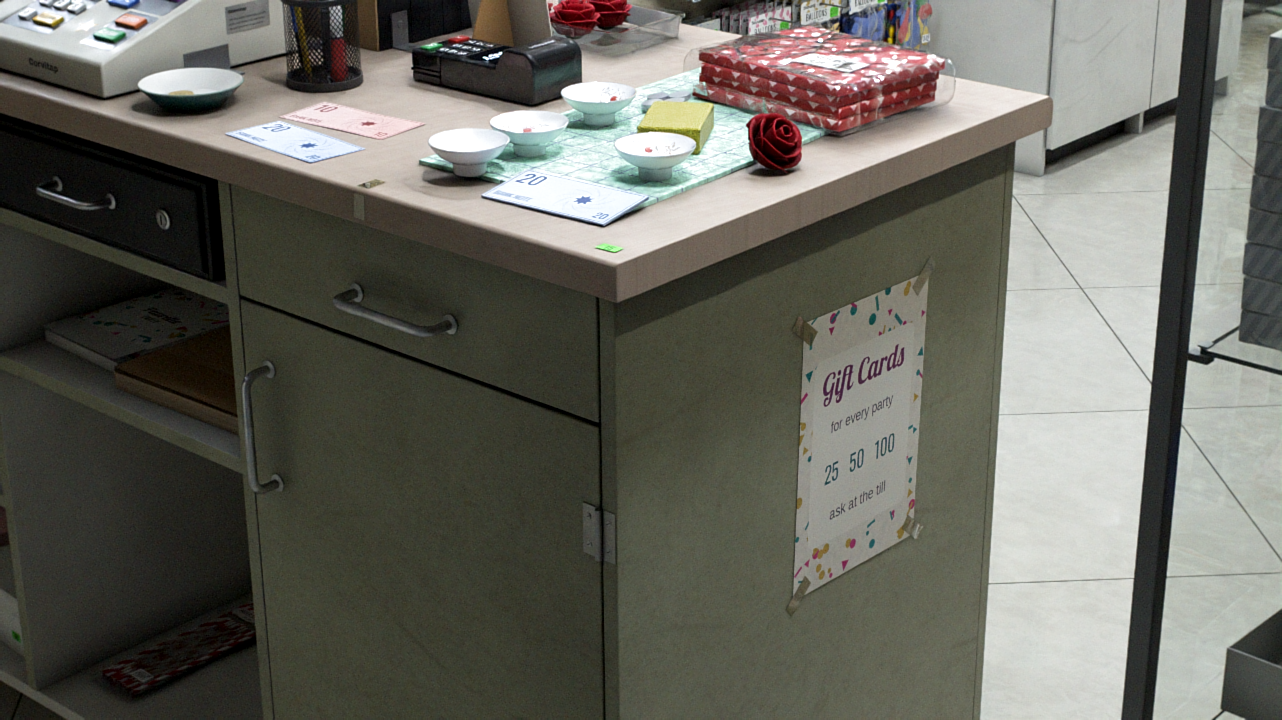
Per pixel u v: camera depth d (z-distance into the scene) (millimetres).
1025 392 3792
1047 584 3137
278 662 2336
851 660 2275
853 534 2213
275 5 2382
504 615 2050
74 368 2512
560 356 1891
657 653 2003
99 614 2776
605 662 1971
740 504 2045
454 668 2127
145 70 2271
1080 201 4782
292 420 2188
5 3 2408
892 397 2205
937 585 2376
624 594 1941
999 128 2176
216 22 2326
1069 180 4924
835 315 2087
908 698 2389
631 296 1794
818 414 2108
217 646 2810
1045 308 4172
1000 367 2361
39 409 2626
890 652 2333
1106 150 5139
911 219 2149
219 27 2331
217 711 2683
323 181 1993
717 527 2026
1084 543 3256
